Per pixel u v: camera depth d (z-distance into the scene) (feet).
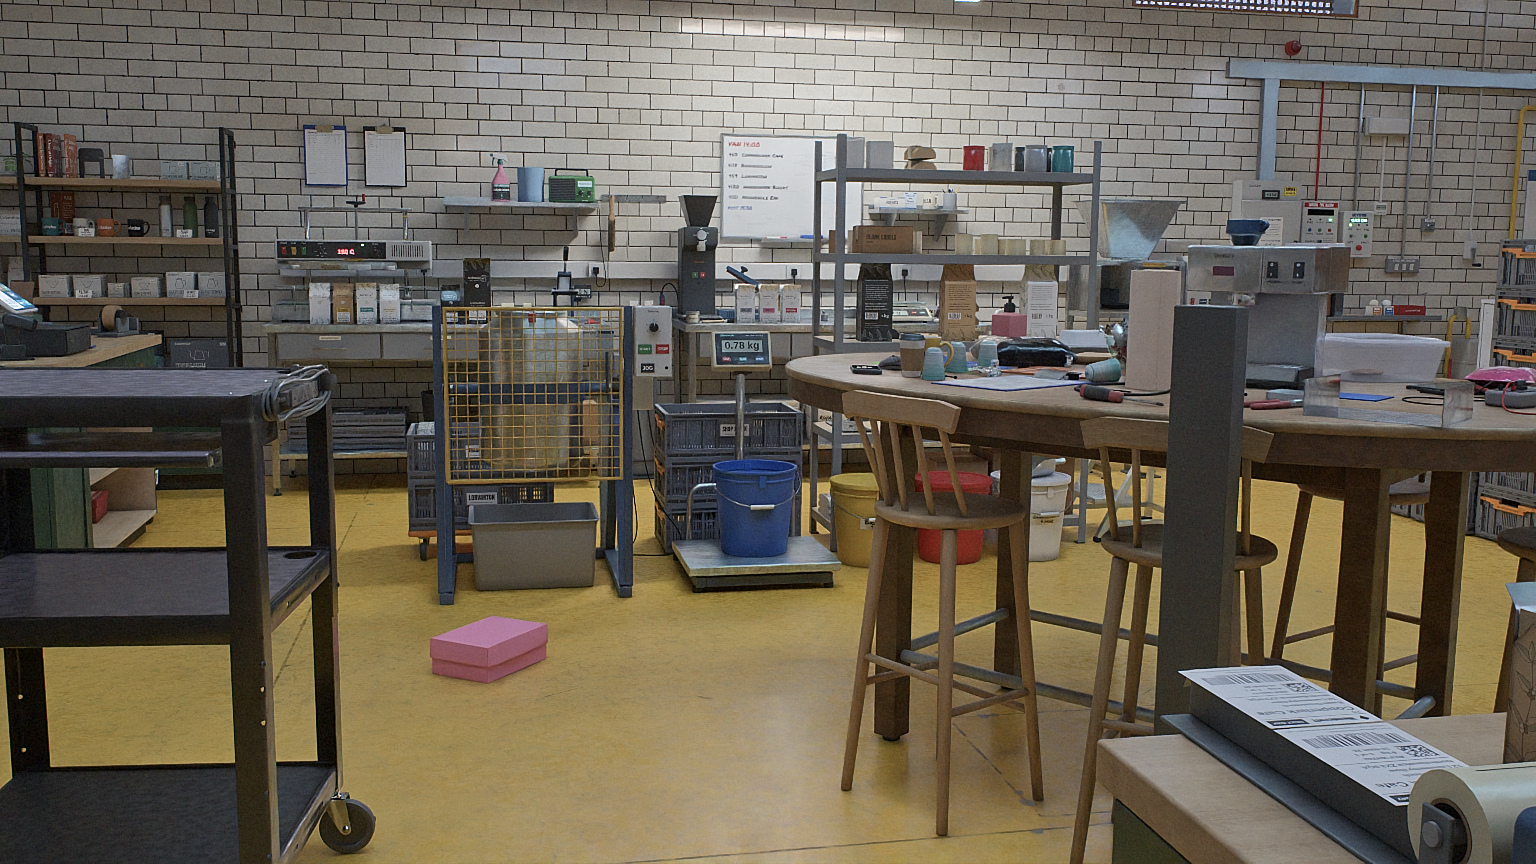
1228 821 3.339
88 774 9.587
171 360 24.460
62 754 11.685
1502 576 18.778
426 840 10.077
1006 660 13.618
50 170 23.679
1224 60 28.605
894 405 10.150
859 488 18.606
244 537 7.741
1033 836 10.262
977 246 20.739
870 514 18.691
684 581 17.985
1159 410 9.144
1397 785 3.182
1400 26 29.326
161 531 20.730
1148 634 12.684
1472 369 29.940
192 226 24.524
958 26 27.349
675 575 18.309
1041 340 12.683
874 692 13.560
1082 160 28.257
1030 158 20.208
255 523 7.737
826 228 27.297
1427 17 29.428
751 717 12.797
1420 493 11.443
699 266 25.969
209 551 9.525
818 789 11.109
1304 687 3.894
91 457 7.487
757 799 10.894
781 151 26.908
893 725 12.119
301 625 15.713
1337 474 9.454
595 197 26.336
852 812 10.663
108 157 24.491
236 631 7.809
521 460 17.172
